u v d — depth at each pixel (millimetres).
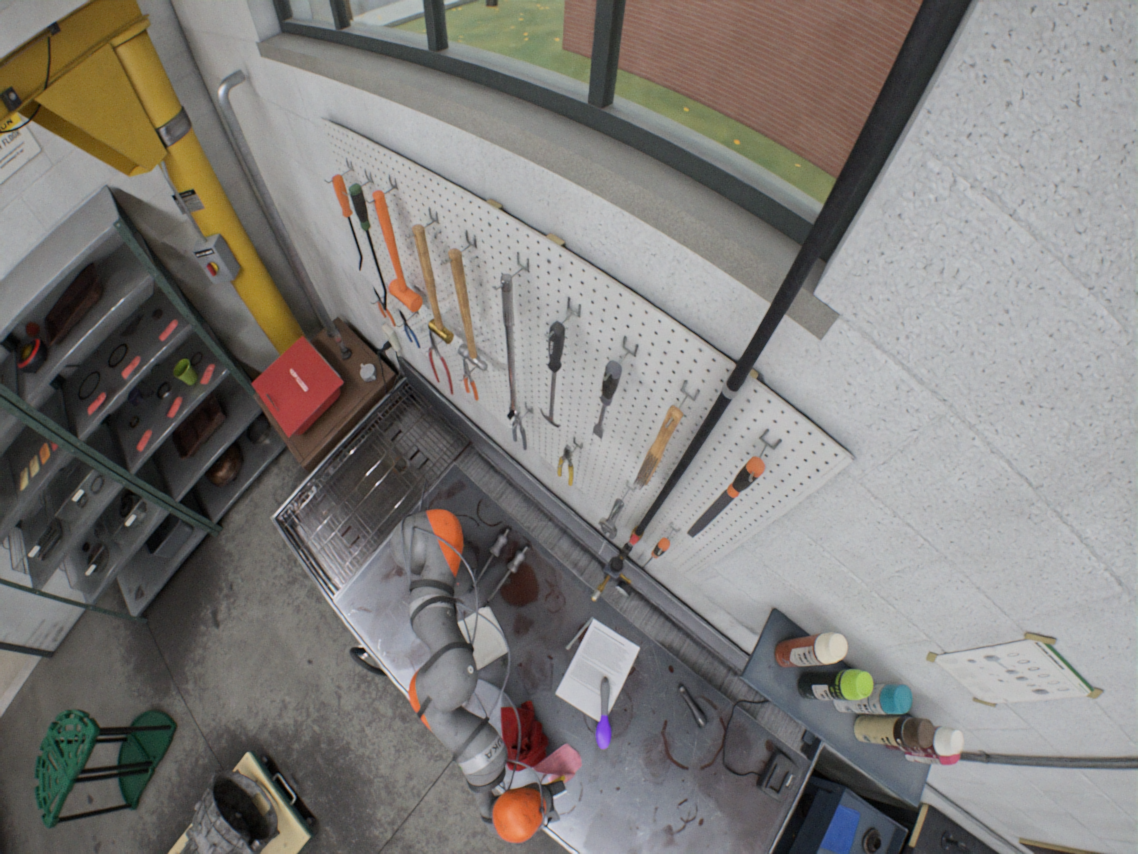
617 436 952
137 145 1038
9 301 880
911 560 587
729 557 1019
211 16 918
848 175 297
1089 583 347
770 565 910
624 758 1319
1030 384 313
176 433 2061
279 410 1688
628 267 632
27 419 1010
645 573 1489
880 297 394
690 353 631
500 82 623
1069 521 340
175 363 1893
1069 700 454
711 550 1006
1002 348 319
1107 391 249
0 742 1297
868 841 1194
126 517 1714
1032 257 254
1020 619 470
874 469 544
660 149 541
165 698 1799
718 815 1231
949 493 465
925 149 276
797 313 485
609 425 944
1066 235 221
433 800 1831
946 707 749
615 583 1669
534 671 1440
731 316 562
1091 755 458
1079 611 375
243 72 1043
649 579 1480
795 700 914
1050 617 421
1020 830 830
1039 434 328
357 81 724
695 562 1115
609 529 1207
